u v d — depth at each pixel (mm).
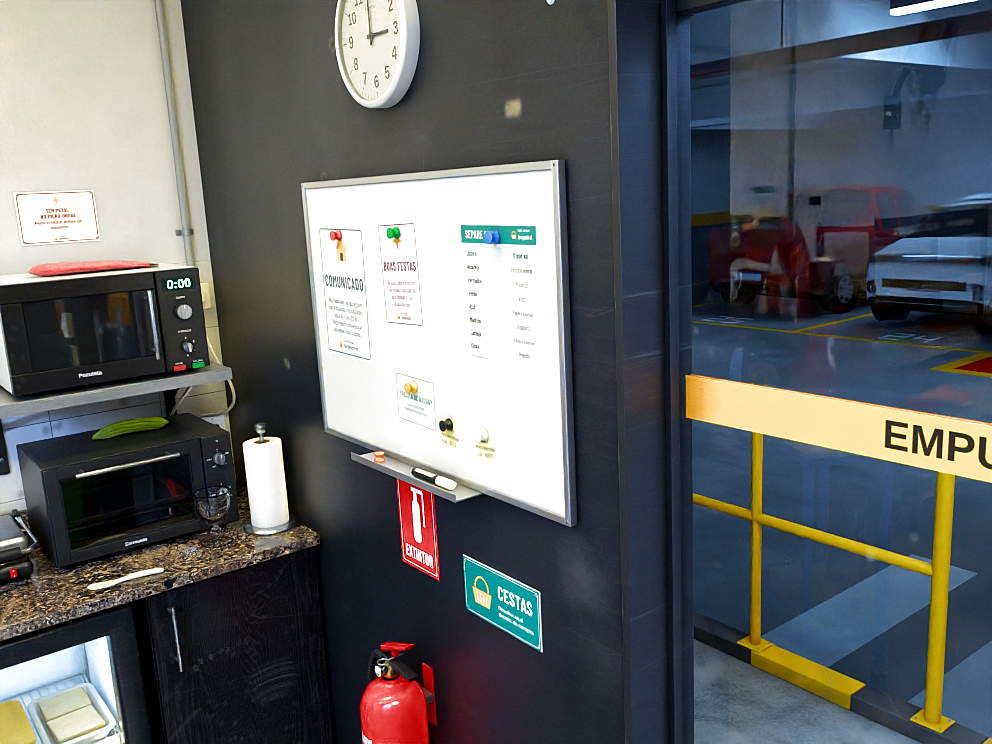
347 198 1918
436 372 1751
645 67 1295
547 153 1412
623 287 1328
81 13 2372
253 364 2537
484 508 1721
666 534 1464
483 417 1648
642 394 1384
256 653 2305
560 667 1611
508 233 1500
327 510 2301
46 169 2370
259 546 2278
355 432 2071
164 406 2644
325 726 2464
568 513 1489
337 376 2097
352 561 2232
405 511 1967
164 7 2497
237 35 2257
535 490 1559
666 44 1300
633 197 1316
